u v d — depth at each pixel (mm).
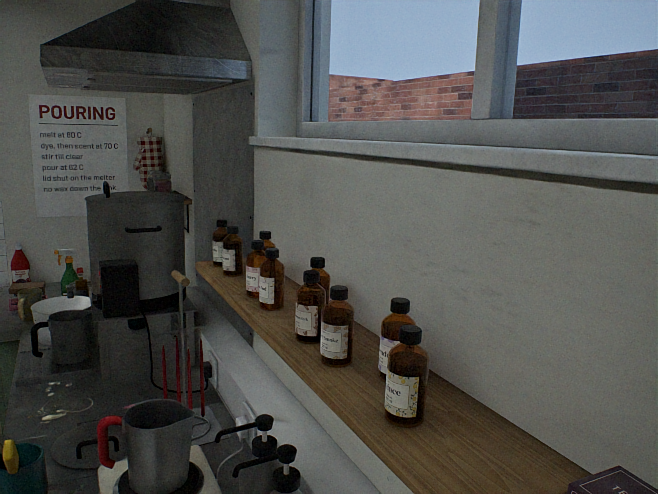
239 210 1536
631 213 472
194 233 2113
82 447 1172
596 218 505
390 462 554
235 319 1650
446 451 559
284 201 1226
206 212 1897
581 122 629
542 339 575
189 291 2031
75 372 1535
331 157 999
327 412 1090
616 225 486
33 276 2453
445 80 5431
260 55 1317
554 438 566
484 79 770
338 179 979
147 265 1536
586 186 513
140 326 1942
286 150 1195
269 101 1352
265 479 865
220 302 1803
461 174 676
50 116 2349
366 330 907
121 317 1524
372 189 874
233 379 1321
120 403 1409
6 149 2300
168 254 1577
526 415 602
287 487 782
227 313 1731
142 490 936
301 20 1324
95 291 1573
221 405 1422
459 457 548
